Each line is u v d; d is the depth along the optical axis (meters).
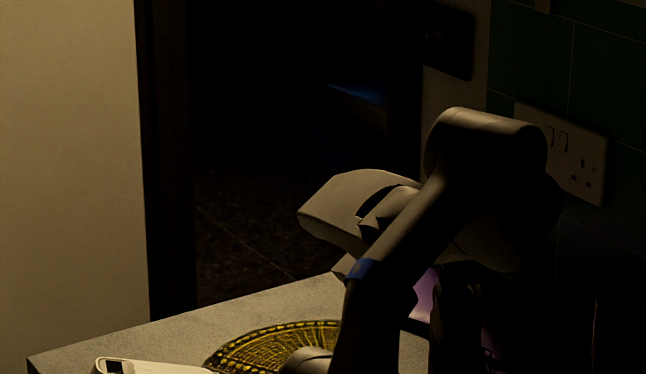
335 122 4.640
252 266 3.694
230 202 4.098
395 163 1.838
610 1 1.413
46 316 2.704
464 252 1.053
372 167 4.254
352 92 4.666
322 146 4.449
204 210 4.060
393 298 0.910
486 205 0.957
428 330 1.557
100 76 2.567
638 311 1.470
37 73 2.519
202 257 3.770
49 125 2.564
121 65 2.575
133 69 2.586
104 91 2.581
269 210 4.021
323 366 0.926
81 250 2.681
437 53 1.695
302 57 5.228
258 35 5.633
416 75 1.755
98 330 2.758
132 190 2.675
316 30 5.630
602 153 1.458
